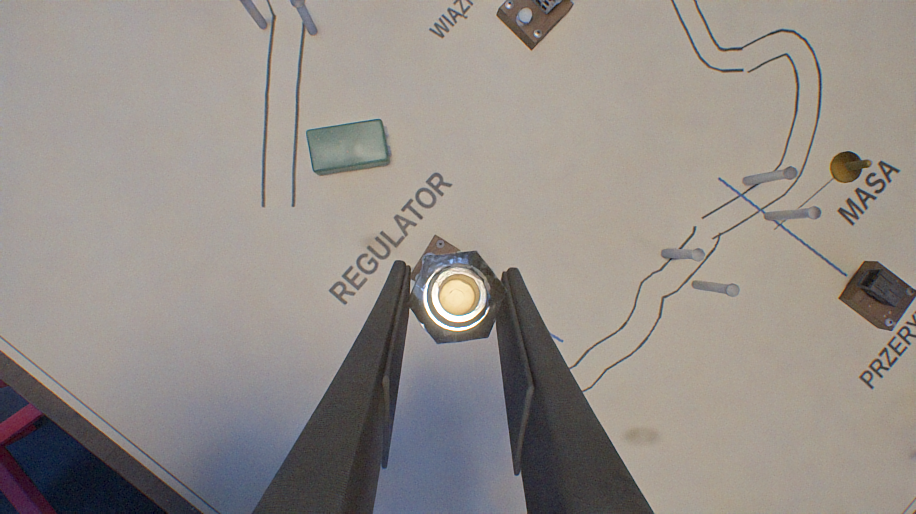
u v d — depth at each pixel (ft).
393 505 1.072
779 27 1.102
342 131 0.987
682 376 1.108
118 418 1.029
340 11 1.038
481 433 1.081
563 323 1.087
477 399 1.078
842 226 1.124
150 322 1.029
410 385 1.068
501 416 1.083
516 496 1.089
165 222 1.026
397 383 0.341
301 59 1.035
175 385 1.035
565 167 1.078
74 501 3.564
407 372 1.067
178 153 1.024
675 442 1.110
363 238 1.053
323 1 1.035
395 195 1.055
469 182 1.065
